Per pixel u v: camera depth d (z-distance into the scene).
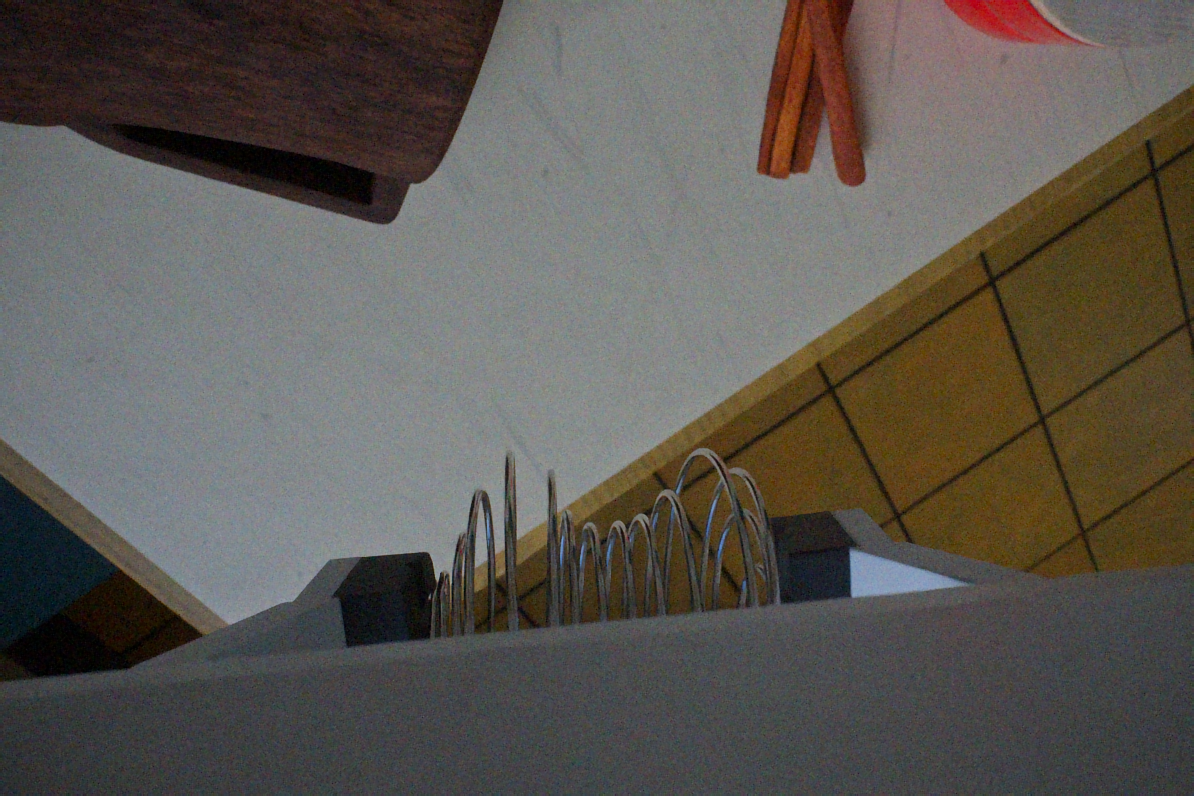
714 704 0.059
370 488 0.349
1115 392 1.460
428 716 0.061
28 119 0.192
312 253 0.305
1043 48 0.346
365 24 0.176
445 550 0.371
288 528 0.347
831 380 1.296
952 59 0.337
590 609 1.359
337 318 0.317
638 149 0.320
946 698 0.057
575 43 0.298
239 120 0.194
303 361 0.320
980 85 0.345
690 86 0.315
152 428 0.316
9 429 0.303
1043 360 1.388
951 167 0.357
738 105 0.323
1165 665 0.059
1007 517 1.519
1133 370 1.450
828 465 1.363
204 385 0.314
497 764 0.054
